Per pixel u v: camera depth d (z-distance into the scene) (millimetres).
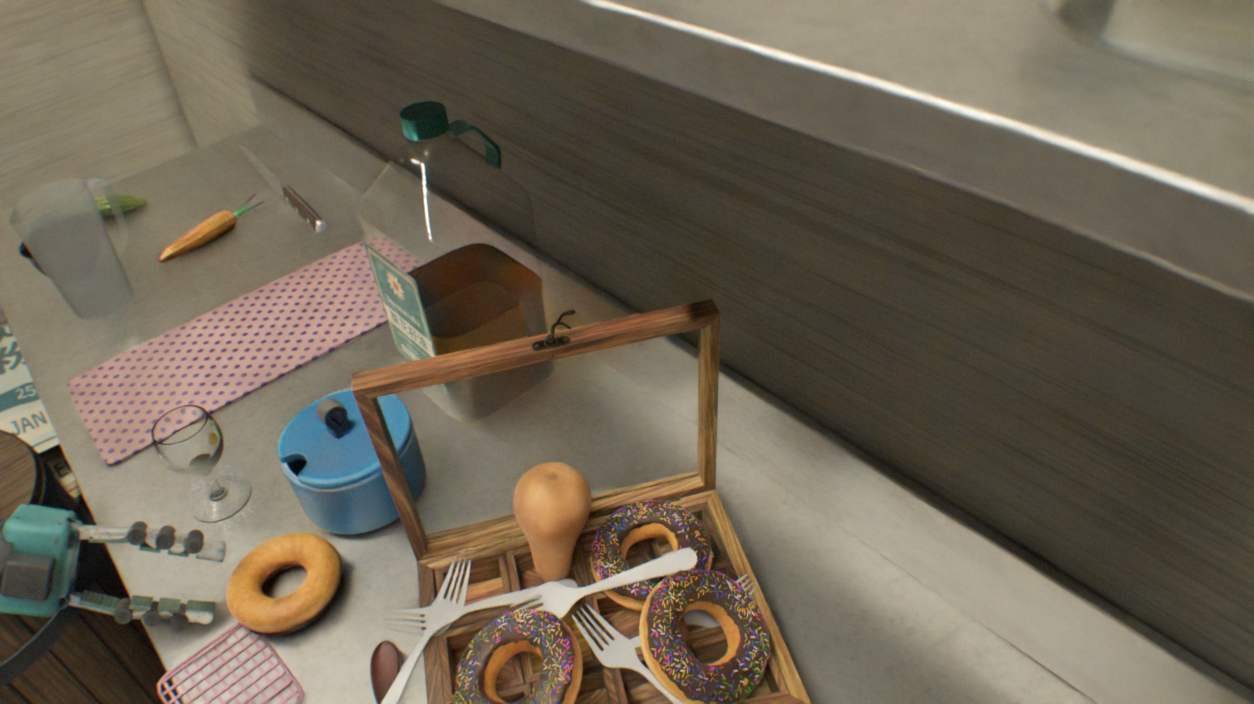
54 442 1707
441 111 777
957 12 283
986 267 548
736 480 839
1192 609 540
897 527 722
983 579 669
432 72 1010
